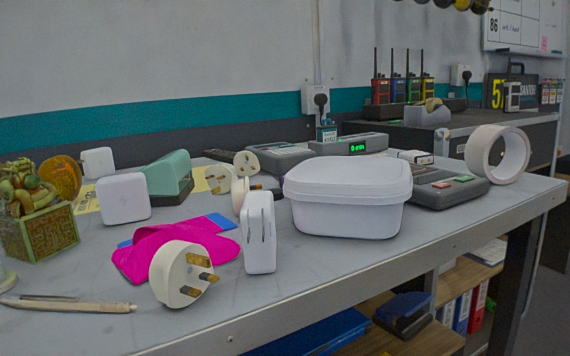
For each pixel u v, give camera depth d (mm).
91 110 763
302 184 358
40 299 264
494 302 1437
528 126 991
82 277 317
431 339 716
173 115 860
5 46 645
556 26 1707
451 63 1337
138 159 841
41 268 336
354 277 305
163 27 800
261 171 707
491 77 1435
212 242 372
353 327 722
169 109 852
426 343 706
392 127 928
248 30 906
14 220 331
